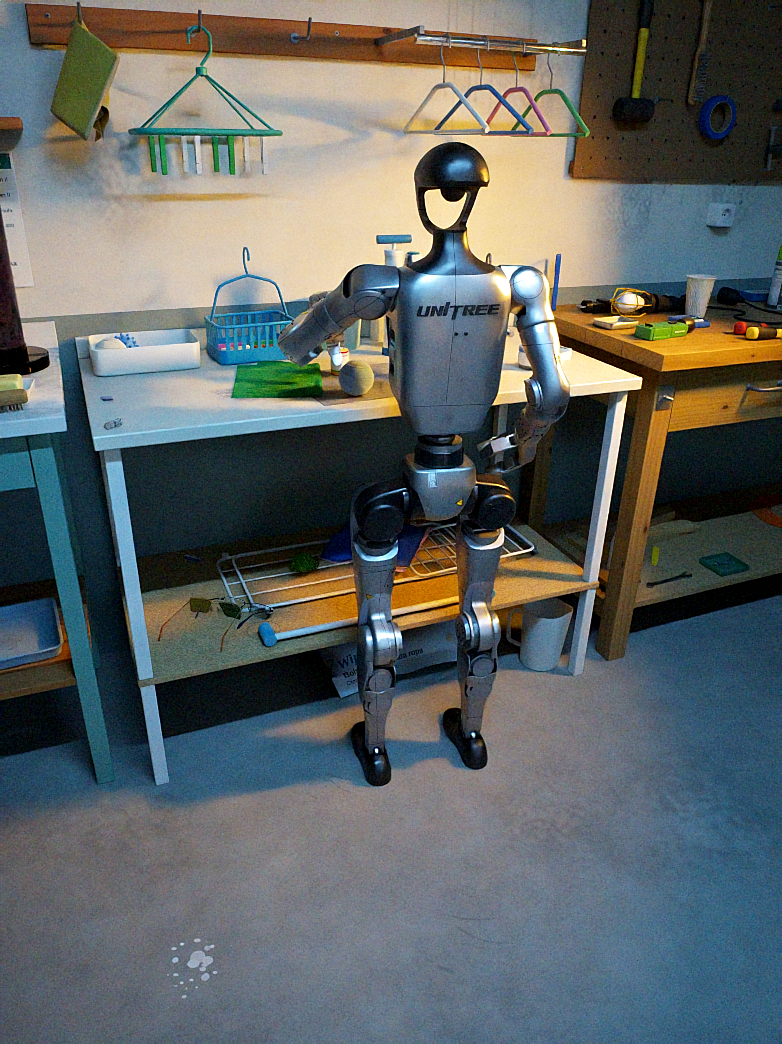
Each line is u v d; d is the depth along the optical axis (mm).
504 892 1500
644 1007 1296
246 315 1934
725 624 2368
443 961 1369
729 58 2112
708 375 1877
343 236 1943
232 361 1769
